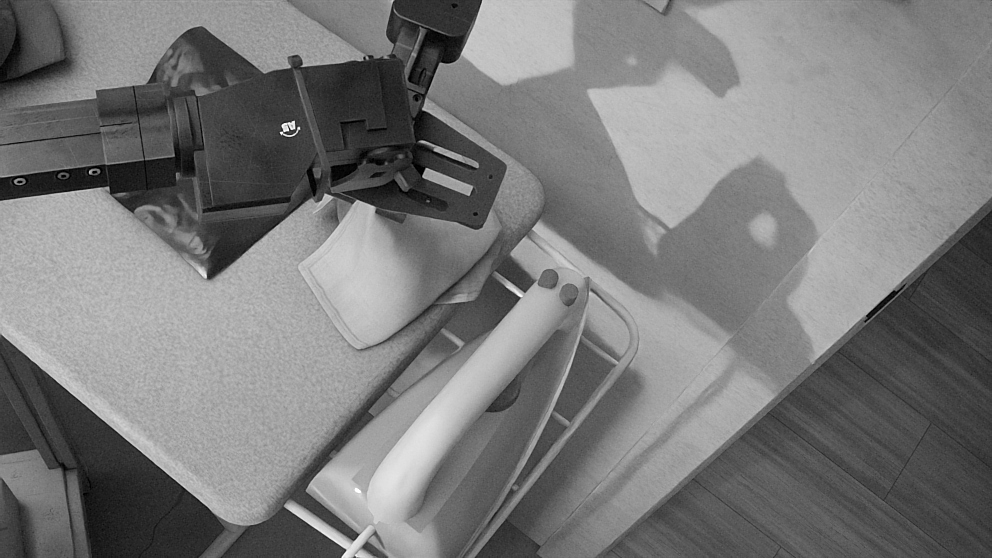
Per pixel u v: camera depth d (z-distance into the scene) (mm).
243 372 822
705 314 1005
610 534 1473
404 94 561
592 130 918
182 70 884
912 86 677
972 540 1777
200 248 843
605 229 1010
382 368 832
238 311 838
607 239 1019
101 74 903
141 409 805
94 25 921
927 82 667
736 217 882
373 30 1010
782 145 791
